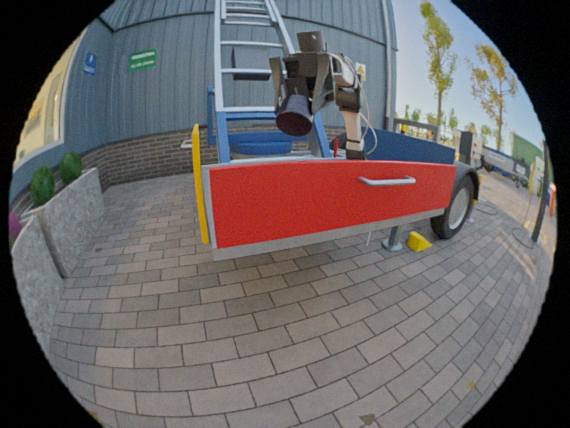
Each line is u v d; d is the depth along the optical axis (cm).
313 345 76.7
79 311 71.8
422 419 39.2
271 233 45.8
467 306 83.9
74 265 99.7
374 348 73.1
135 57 194.8
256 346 75.8
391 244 137.0
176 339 74.1
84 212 124.7
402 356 67.4
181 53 219.0
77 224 111.9
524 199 312.9
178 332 77.4
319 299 99.7
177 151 277.9
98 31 106.4
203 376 61.3
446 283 102.9
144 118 240.6
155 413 42.6
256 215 43.0
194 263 120.4
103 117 213.3
